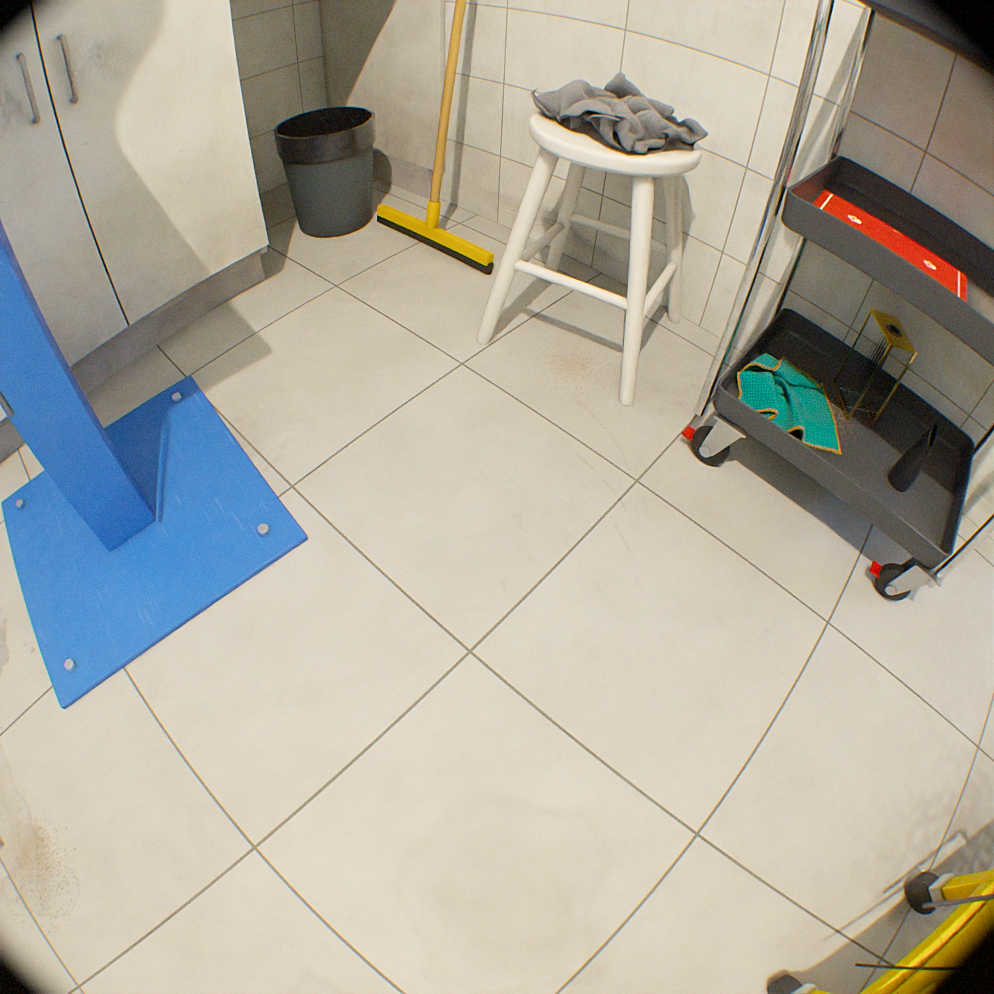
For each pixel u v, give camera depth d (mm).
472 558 882
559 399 1077
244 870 600
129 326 1032
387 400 1065
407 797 677
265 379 1095
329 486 951
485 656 793
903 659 777
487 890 608
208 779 668
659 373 1131
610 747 720
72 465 699
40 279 791
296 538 877
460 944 564
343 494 942
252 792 665
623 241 1228
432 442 1009
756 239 662
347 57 1338
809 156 799
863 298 895
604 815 666
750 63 749
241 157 975
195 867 593
